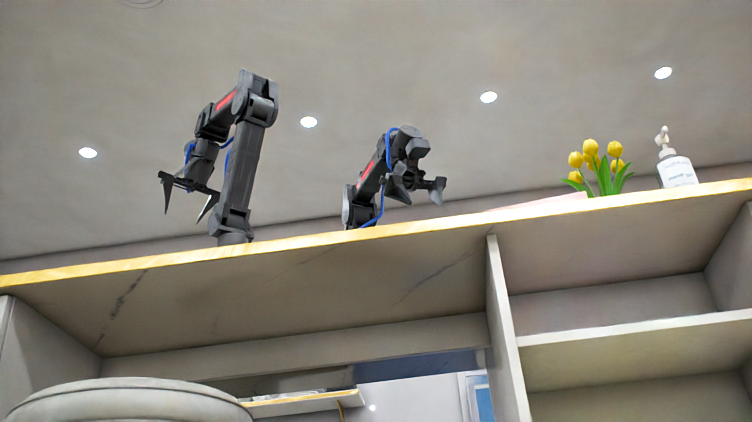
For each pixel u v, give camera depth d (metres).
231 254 1.287
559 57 3.371
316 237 1.286
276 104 1.505
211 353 1.621
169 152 3.734
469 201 4.375
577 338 1.175
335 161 3.933
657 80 3.579
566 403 1.402
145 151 3.709
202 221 4.347
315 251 1.293
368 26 3.096
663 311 1.482
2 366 1.271
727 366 1.378
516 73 3.442
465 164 4.069
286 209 4.314
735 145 4.144
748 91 3.720
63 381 1.465
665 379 1.406
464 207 4.356
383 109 3.586
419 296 1.502
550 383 1.372
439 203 1.587
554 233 1.314
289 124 3.623
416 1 2.999
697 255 1.449
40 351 1.396
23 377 1.329
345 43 3.172
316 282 1.402
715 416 1.357
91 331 1.509
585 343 1.193
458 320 1.597
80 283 1.319
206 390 0.953
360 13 3.029
